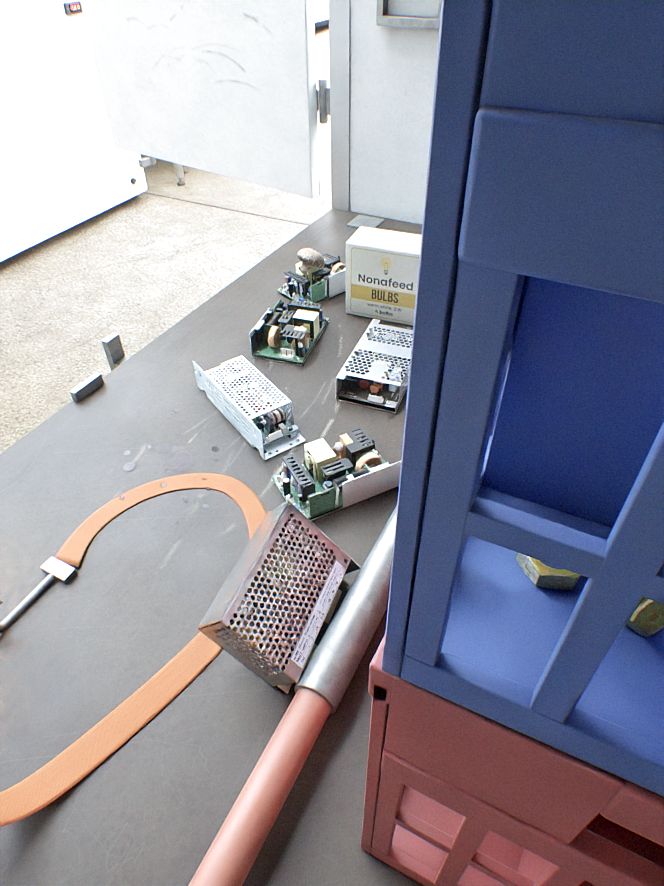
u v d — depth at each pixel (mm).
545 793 228
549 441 251
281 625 478
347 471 680
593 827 411
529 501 278
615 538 136
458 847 316
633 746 188
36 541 620
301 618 530
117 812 432
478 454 139
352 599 517
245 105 1268
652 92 82
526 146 92
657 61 80
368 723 479
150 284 2013
